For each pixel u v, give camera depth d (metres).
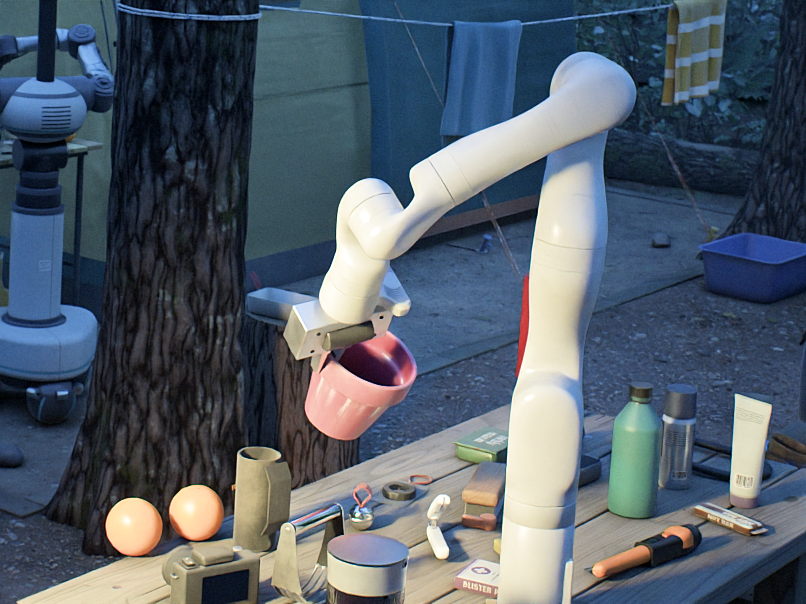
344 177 7.694
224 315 4.832
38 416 5.680
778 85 8.112
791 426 4.597
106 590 2.669
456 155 2.491
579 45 11.710
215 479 4.862
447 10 8.192
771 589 3.124
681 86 6.950
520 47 8.620
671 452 3.165
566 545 2.573
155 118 4.740
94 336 5.868
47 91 5.670
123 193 4.825
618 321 7.180
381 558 2.373
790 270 7.587
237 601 2.625
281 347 5.259
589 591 2.749
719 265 7.609
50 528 4.944
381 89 7.644
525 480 2.555
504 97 6.001
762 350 6.896
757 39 12.720
